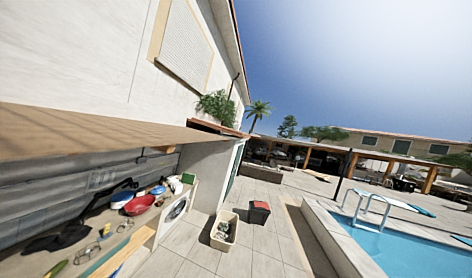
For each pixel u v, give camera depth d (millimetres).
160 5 1222
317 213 2126
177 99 1820
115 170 1243
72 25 760
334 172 7543
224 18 2139
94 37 861
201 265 1309
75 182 976
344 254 1395
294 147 10066
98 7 841
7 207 717
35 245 755
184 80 1770
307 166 8189
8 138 267
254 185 3662
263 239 1766
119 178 1308
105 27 899
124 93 1134
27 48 645
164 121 1694
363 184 5721
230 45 2778
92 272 908
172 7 1333
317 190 4043
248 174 4299
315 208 2285
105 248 828
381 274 1208
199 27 1843
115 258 1027
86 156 997
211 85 2722
